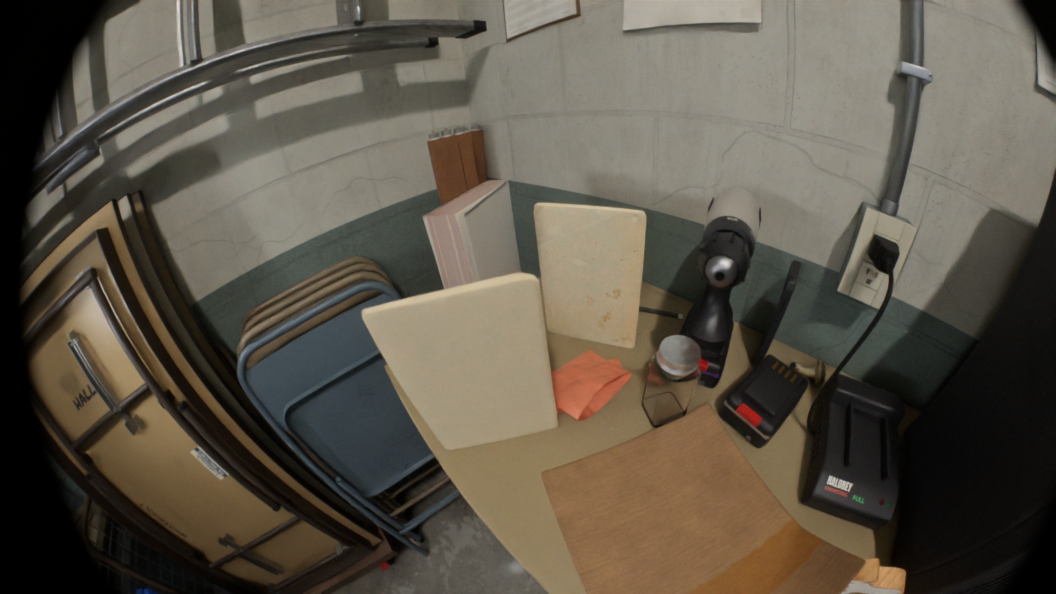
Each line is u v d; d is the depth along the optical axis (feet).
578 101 1.636
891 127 0.579
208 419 0.992
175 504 0.682
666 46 1.099
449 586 2.218
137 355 0.602
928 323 0.678
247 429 1.404
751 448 0.905
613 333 1.420
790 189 1.033
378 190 2.202
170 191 0.869
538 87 1.792
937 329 0.642
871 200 0.765
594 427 1.092
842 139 0.762
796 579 0.420
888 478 0.502
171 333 0.842
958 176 0.419
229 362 1.465
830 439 0.716
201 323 1.289
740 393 0.968
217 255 1.313
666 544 0.670
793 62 0.753
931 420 0.512
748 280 1.382
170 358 0.823
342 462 1.866
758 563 0.536
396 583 2.136
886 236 0.684
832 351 1.123
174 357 0.856
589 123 1.666
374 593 1.959
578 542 0.711
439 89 2.191
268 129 1.328
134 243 0.620
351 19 1.059
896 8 0.315
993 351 0.286
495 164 2.567
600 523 0.759
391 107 1.975
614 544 0.695
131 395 0.531
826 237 0.985
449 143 2.078
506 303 0.733
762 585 0.466
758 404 0.895
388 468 2.206
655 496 0.815
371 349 2.026
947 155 0.430
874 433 0.658
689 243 1.567
